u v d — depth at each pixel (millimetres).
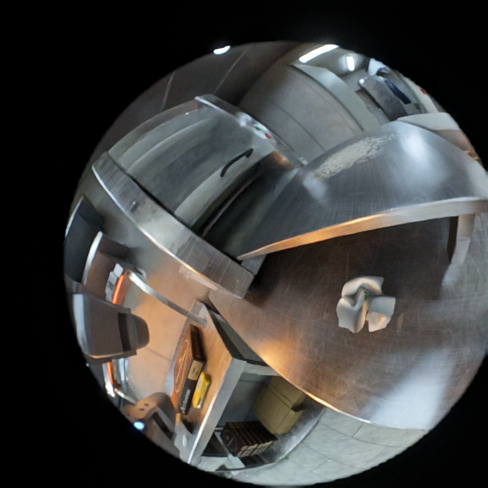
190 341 364
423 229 100
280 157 362
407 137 64
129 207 117
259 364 288
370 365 81
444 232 73
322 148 1205
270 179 375
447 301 53
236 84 424
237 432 360
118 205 97
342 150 189
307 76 401
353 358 97
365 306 100
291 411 488
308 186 184
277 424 446
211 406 164
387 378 62
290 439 358
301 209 147
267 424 471
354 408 60
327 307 155
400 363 62
